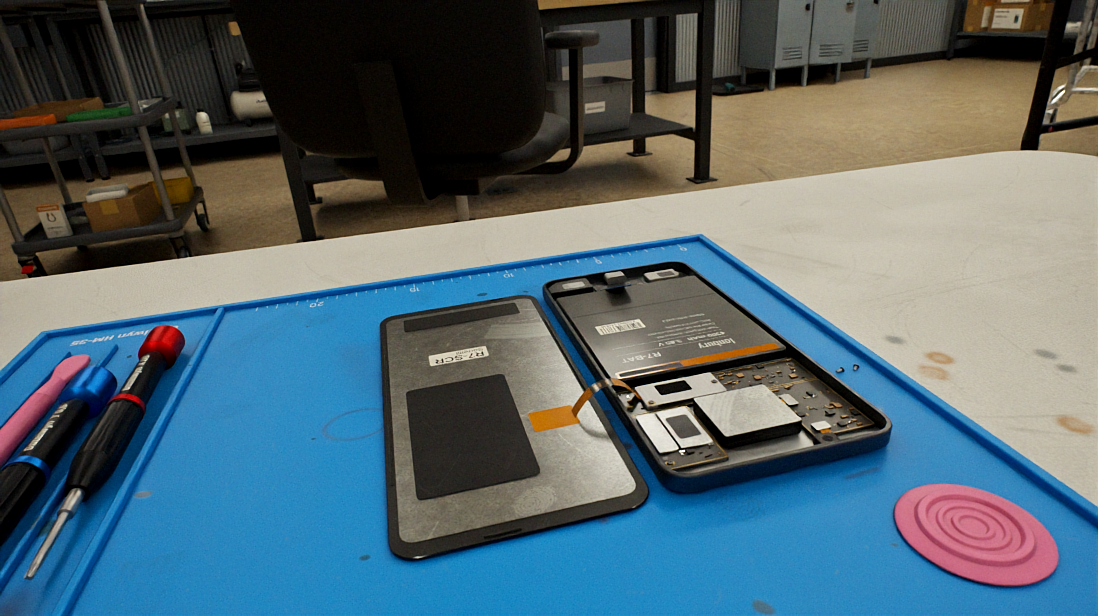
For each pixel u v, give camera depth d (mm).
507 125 1165
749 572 166
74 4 2025
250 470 219
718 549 174
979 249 349
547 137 1364
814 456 196
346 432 235
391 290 351
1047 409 221
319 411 249
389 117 1157
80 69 4017
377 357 284
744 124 3936
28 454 215
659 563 171
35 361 305
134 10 3571
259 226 2729
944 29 5909
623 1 2423
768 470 194
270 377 275
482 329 297
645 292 309
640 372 243
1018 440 208
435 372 265
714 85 5434
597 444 215
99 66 4059
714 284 310
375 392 258
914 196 439
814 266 345
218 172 3792
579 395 242
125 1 2150
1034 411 221
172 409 255
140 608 170
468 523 186
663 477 193
